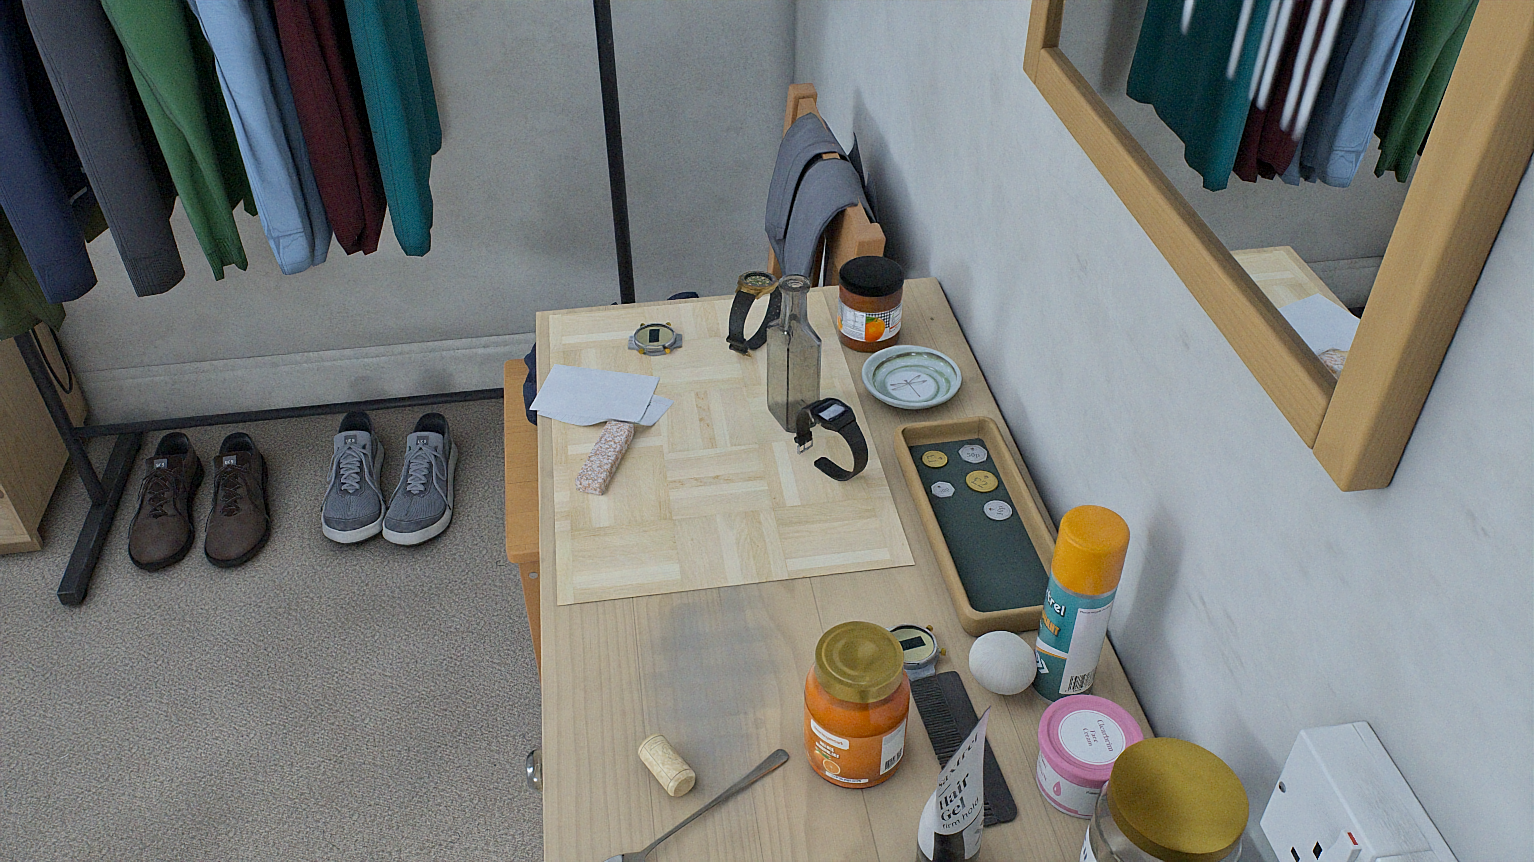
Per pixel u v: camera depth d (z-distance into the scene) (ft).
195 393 7.996
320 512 7.460
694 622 3.235
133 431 7.037
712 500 3.589
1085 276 3.140
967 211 4.094
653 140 7.402
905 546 3.442
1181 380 2.664
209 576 7.058
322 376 8.058
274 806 5.901
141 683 6.473
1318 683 2.244
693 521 3.522
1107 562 2.701
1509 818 1.781
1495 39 1.543
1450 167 1.645
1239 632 2.519
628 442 3.758
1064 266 3.276
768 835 2.755
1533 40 1.498
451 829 5.799
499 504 7.506
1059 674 2.950
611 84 6.157
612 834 2.758
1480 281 1.728
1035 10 3.080
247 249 7.457
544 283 7.912
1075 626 2.836
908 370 4.026
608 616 3.253
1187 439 2.663
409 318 7.926
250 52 5.069
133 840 5.769
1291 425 2.095
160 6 4.881
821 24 6.279
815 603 3.285
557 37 6.925
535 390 5.028
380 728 6.243
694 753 2.922
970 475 3.632
